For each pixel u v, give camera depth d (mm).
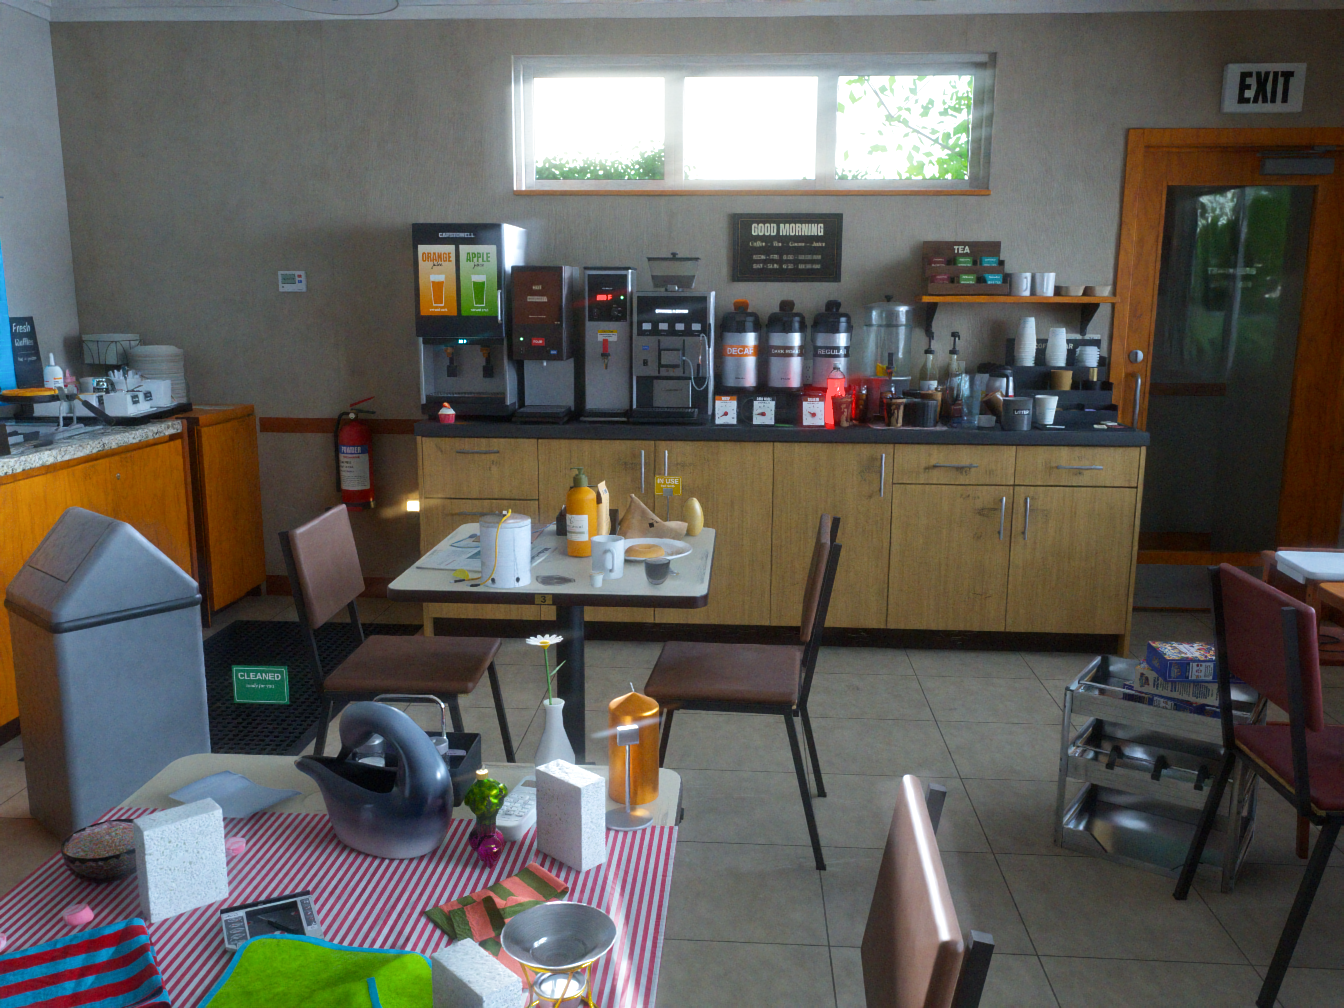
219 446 4806
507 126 4864
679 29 4744
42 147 4873
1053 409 4478
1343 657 2923
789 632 4619
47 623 2774
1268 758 2446
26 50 4758
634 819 1468
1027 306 4864
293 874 1344
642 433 4411
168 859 1239
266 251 5033
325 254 5019
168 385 4769
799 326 4742
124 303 5120
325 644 4595
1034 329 4777
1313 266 4829
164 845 1233
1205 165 4784
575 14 4742
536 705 3945
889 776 3387
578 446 4459
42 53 4865
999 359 4913
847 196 4826
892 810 3166
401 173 4930
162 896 1240
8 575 3490
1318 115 4646
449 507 4541
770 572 4527
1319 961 2470
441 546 3053
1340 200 4775
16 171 4704
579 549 2929
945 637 4580
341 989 1087
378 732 1380
